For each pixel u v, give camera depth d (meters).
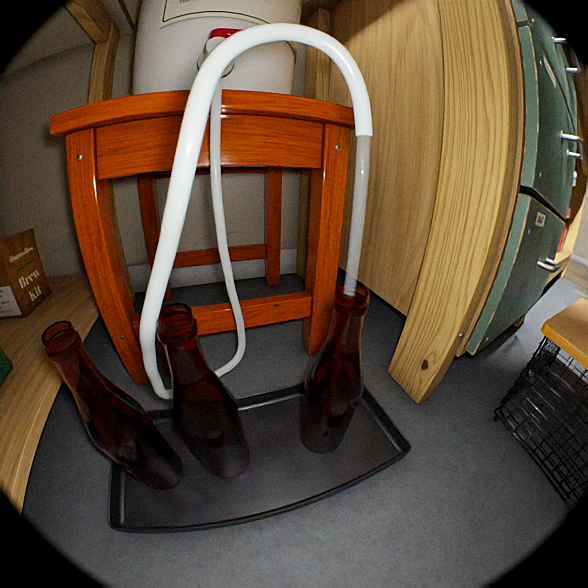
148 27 0.138
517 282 0.226
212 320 0.324
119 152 0.187
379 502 0.178
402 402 0.317
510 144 0.145
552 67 0.098
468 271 0.221
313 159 0.276
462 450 0.220
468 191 0.202
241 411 0.298
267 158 0.256
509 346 0.415
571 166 0.227
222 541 0.133
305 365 0.399
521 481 0.141
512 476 0.155
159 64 0.165
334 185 0.295
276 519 0.165
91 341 0.386
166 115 0.188
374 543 0.132
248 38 0.151
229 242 0.668
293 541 0.141
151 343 0.416
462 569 0.072
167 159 0.214
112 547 0.084
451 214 0.231
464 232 0.219
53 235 0.433
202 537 0.132
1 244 0.200
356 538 0.141
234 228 0.655
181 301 0.579
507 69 0.105
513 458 0.179
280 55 0.215
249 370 0.381
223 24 0.151
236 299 0.606
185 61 0.166
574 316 0.184
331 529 0.153
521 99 0.123
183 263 0.565
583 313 0.189
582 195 0.686
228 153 0.237
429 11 0.157
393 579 0.088
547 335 0.171
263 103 0.206
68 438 0.184
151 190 0.452
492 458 0.193
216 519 0.154
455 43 0.138
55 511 0.083
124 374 0.328
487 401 0.289
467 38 0.121
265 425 0.280
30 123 0.262
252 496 0.186
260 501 0.181
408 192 0.331
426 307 0.289
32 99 0.230
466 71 0.147
